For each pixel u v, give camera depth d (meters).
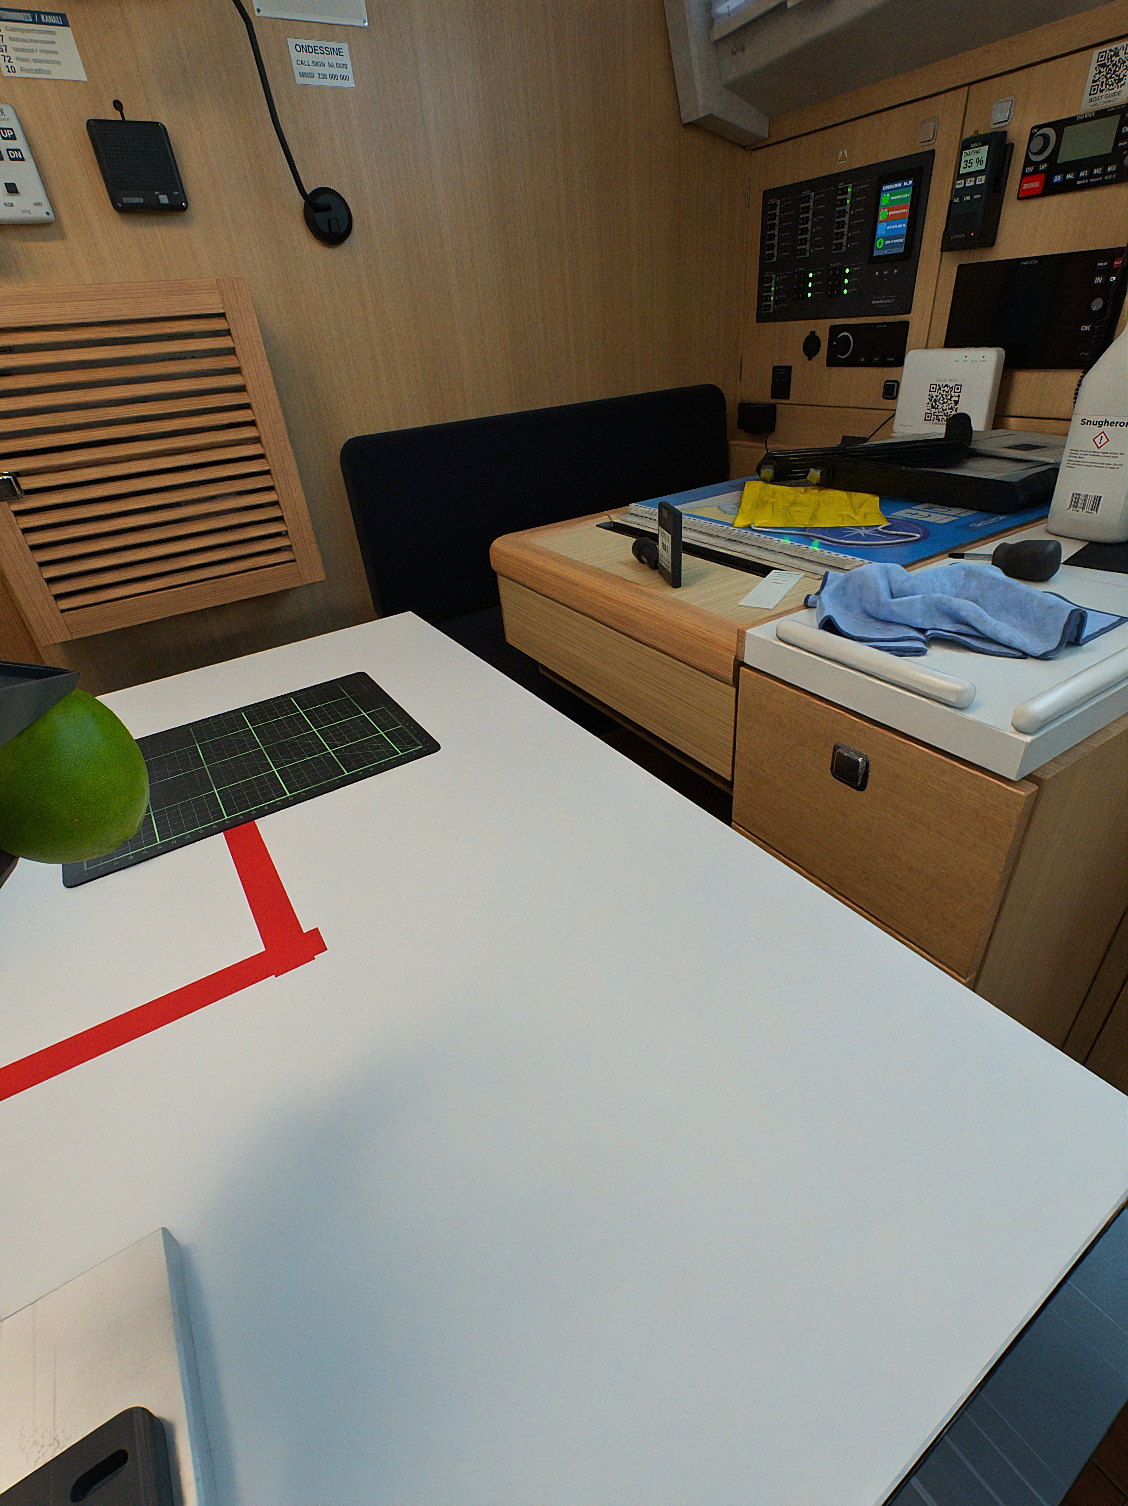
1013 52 1.027
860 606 0.572
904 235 1.233
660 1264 0.281
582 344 1.419
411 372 1.269
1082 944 0.666
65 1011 0.414
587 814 0.539
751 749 0.638
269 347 1.139
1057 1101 0.325
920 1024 0.364
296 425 1.205
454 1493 0.230
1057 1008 0.722
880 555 0.747
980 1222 0.285
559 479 1.423
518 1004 0.394
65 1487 0.219
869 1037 0.360
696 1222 0.293
